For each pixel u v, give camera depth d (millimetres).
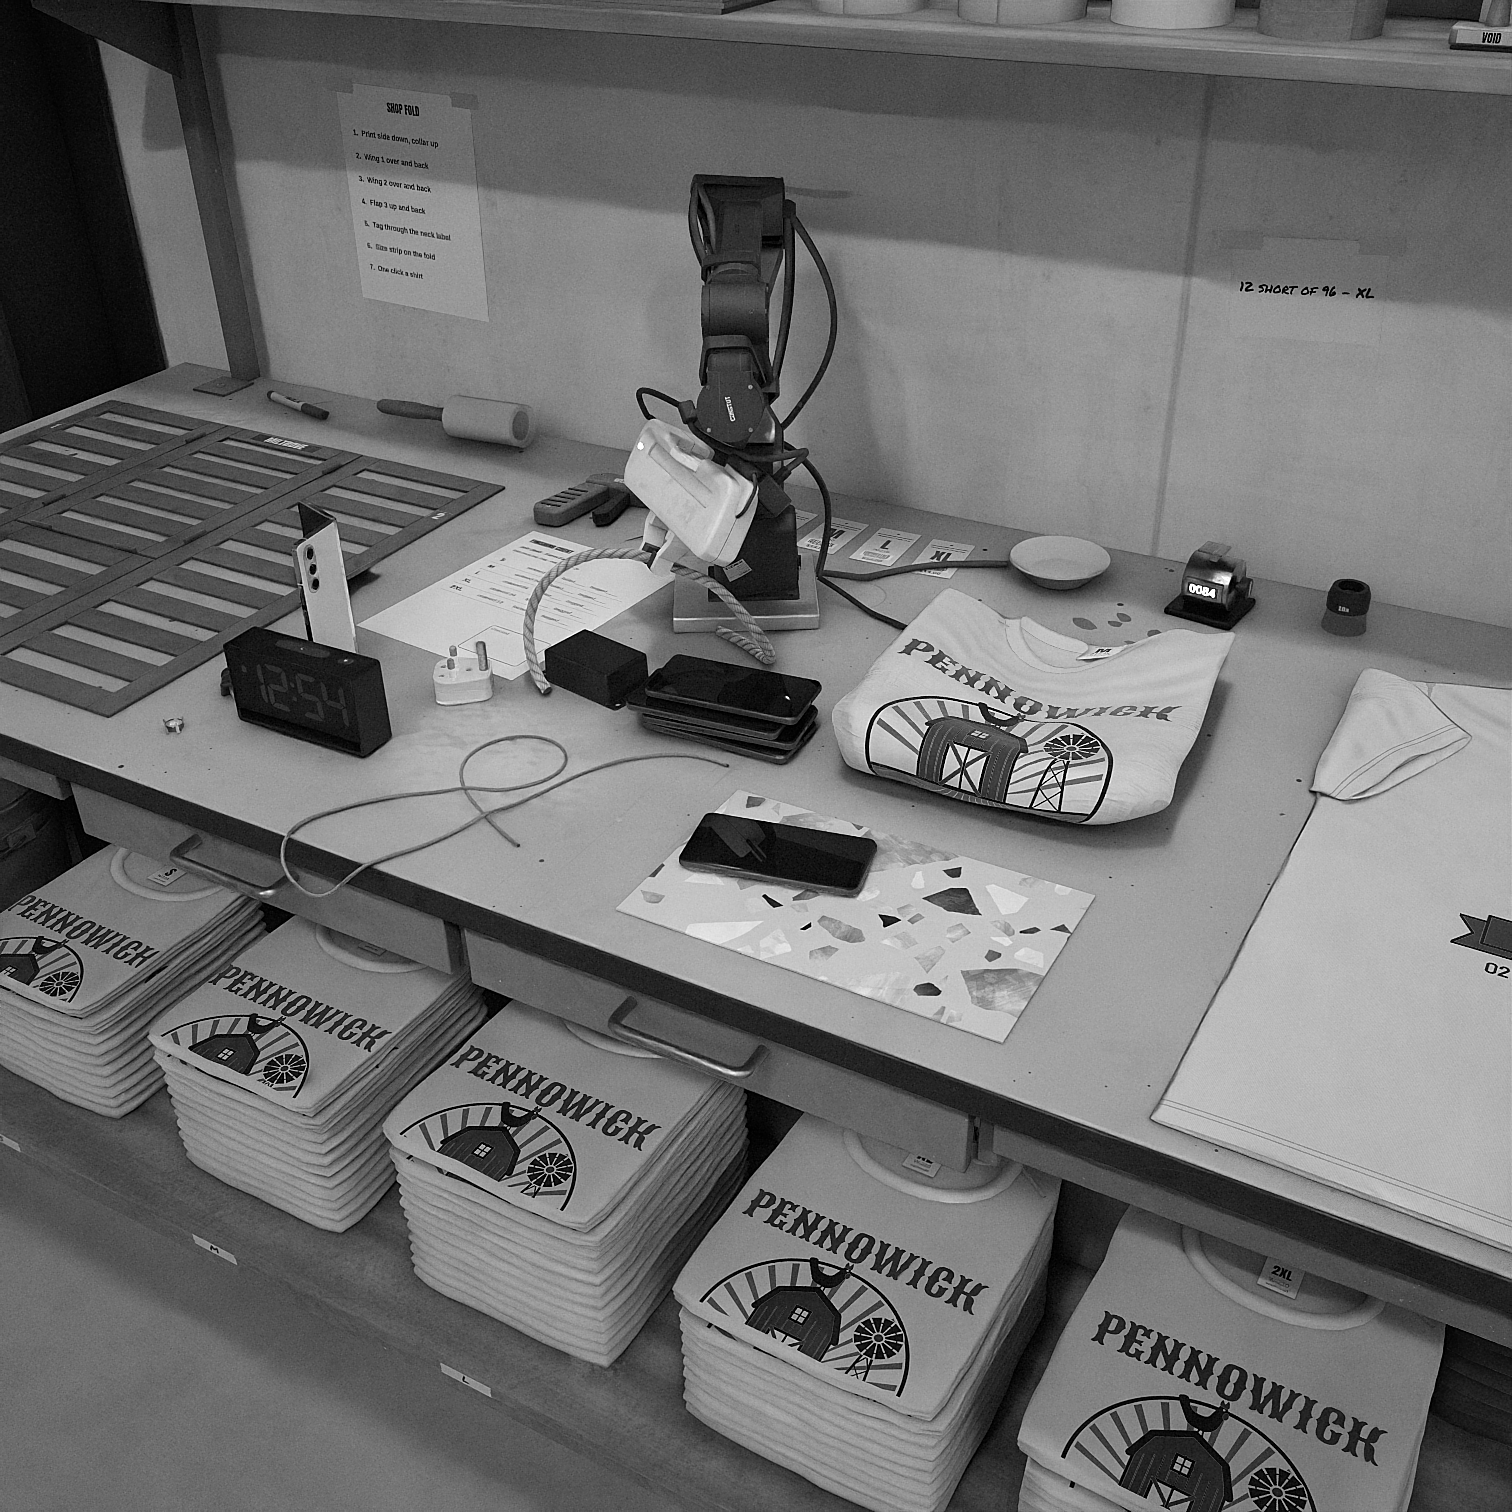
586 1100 1739
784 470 1532
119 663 1610
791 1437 1585
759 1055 1226
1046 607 1684
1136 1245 1586
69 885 2156
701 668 1493
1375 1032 1120
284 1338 2008
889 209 1778
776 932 1230
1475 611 1669
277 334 2338
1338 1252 1050
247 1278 1892
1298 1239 1061
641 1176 1670
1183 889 1270
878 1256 1606
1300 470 1689
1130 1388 1449
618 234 1968
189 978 2097
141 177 2323
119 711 1535
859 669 1580
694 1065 1228
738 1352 1549
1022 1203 1659
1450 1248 966
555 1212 1612
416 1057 1919
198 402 2264
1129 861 1303
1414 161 1498
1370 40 1286
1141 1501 1358
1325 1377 1454
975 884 1277
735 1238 1628
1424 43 1269
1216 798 1377
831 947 1214
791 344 1921
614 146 1912
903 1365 1498
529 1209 1626
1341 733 1419
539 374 2133
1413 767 1399
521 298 2088
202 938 2094
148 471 2039
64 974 2000
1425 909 1236
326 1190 1854
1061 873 1291
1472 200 1490
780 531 1646
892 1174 1691
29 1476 1853
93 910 2111
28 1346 2005
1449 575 1664
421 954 1403
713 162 1858
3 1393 1948
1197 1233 1591
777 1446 1609
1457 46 1240
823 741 1468
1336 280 1581
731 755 1450
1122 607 1681
